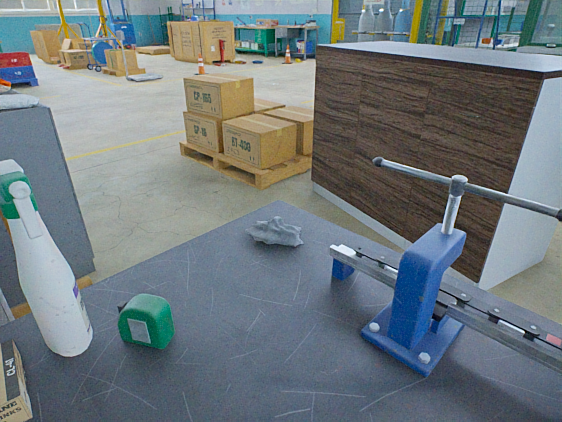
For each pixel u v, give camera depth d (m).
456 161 1.716
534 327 0.440
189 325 0.538
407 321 0.466
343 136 2.404
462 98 1.614
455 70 1.611
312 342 0.510
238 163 3.075
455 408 0.423
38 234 0.397
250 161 3.005
